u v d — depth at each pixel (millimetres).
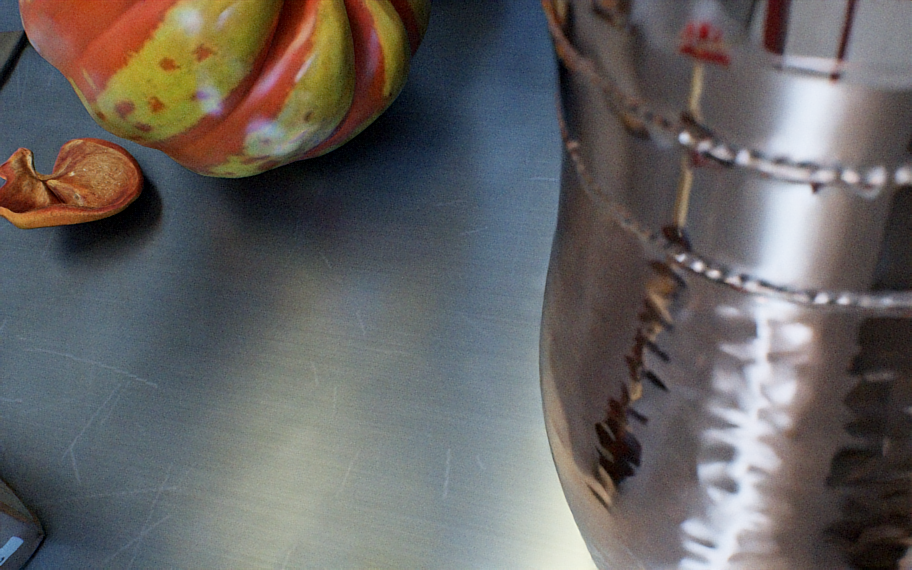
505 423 247
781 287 91
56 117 375
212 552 245
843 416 105
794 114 71
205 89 243
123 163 336
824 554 128
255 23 234
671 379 116
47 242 332
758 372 104
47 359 299
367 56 268
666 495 136
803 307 92
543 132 306
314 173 321
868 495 116
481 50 338
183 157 282
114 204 318
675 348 111
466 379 257
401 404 258
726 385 110
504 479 237
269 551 241
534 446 241
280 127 259
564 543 224
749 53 63
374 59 268
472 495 237
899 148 70
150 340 294
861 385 100
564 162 117
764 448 115
